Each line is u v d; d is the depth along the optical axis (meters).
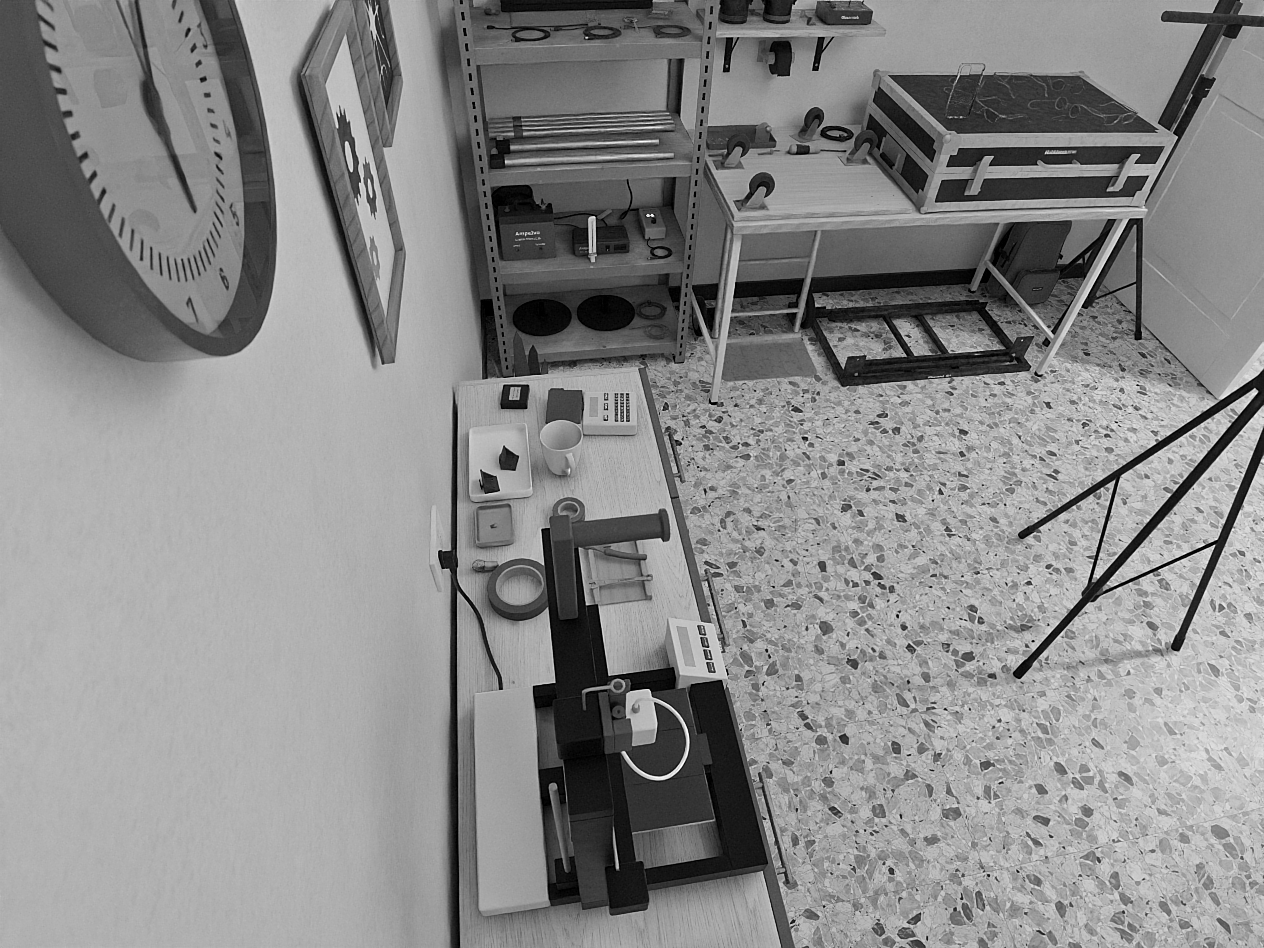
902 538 2.274
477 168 2.128
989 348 2.941
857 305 3.115
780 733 1.843
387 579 0.803
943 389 2.760
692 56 1.987
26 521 0.245
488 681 1.153
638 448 1.506
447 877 0.954
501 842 0.948
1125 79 2.638
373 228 0.839
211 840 0.349
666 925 0.929
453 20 2.181
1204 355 2.800
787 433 2.575
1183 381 2.842
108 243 0.243
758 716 1.873
